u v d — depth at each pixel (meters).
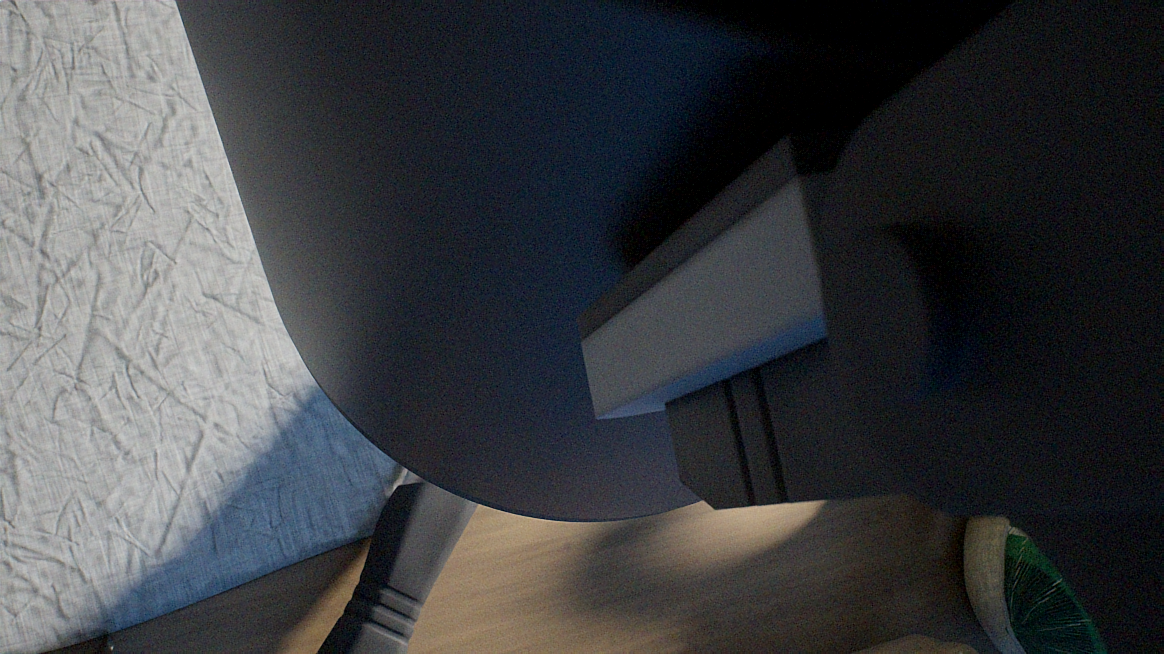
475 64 0.059
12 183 0.345
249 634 0.363
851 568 0.464
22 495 0.339
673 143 0.058
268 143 0.091
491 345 0.097
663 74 0.053
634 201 0.065
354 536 0.379
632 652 0.420
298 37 0.069
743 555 0.443
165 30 0.367
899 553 0.475
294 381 0.376
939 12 0.060
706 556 0.436
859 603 0.465
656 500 0.147
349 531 0.379
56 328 0.347
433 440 0.137
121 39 0.362
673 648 0.427
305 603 0.372
